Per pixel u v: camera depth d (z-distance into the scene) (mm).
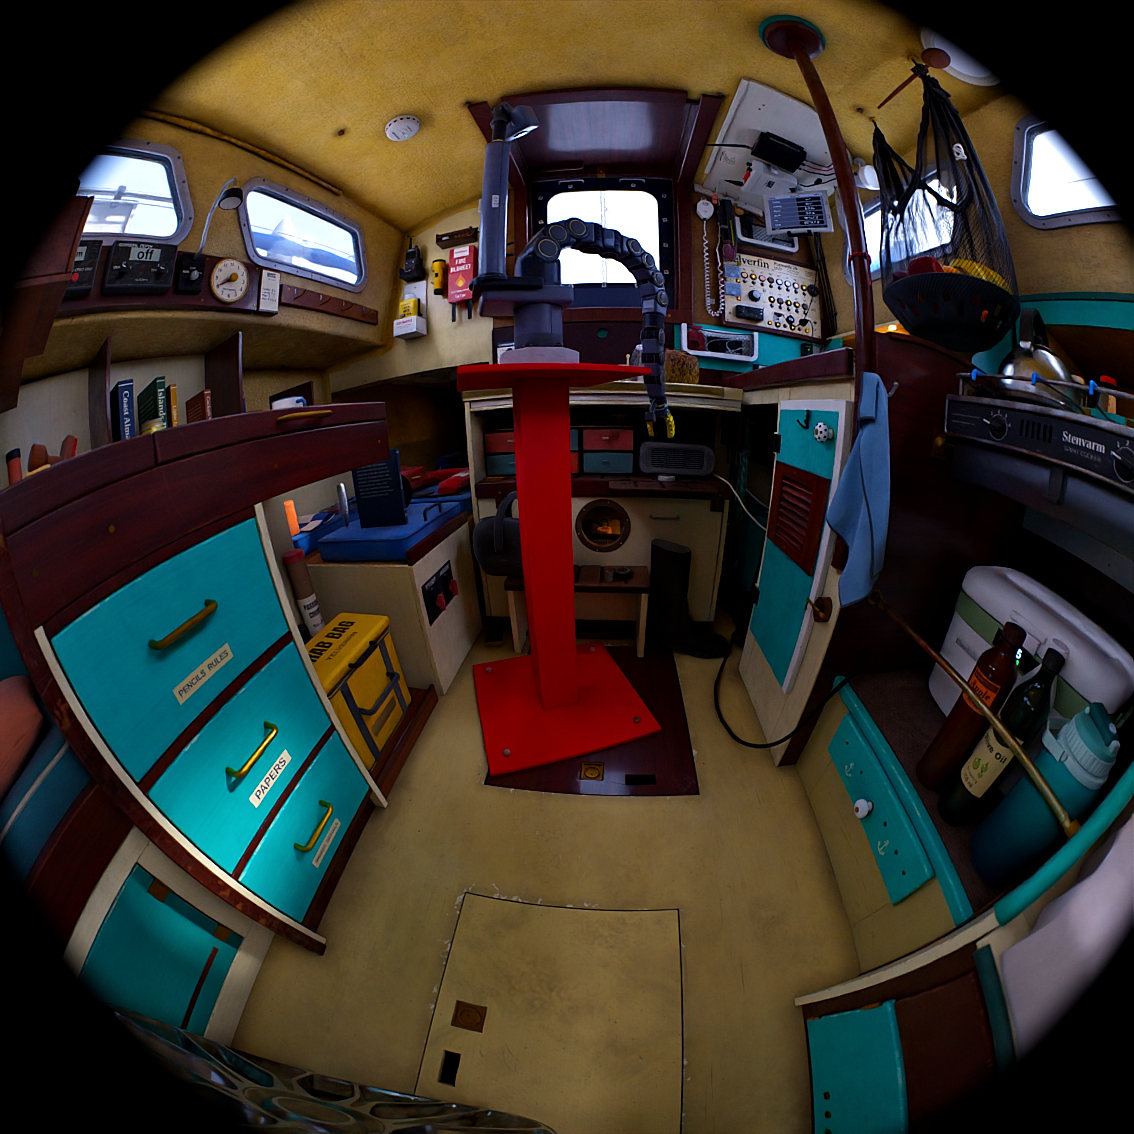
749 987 317
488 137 577
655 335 797
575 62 281
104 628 143
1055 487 185
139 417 394
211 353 579
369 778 626
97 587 136
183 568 260
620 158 820
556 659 925
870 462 424
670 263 1091
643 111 524
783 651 775
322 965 293
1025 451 222
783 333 1115
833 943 346
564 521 788
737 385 1026
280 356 919
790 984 300
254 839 299
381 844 579
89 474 112
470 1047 229
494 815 687
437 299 1167
